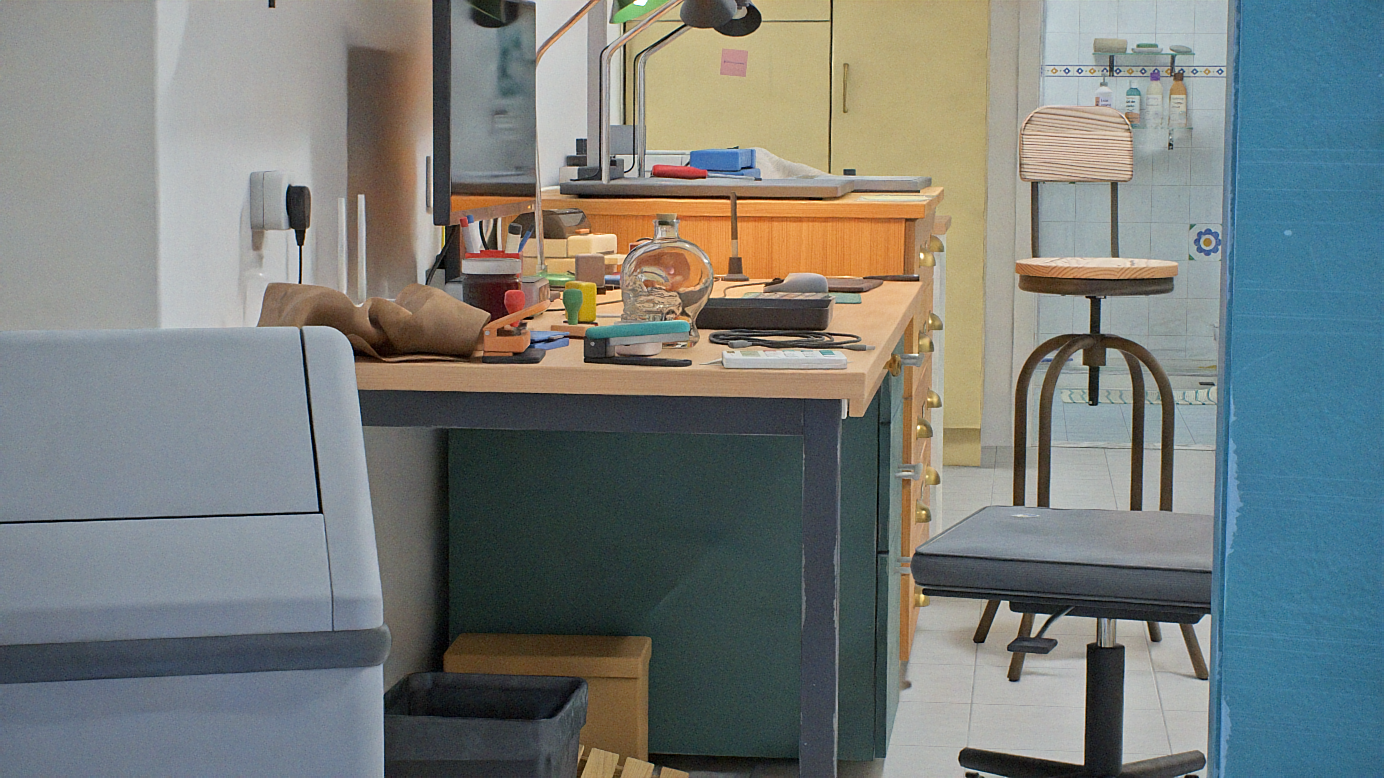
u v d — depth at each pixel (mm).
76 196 2878
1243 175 990
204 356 2185
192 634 2052
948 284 7745
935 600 5702
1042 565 3496
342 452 2158
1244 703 1009
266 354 2198
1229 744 1013
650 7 4273
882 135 7724
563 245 4395
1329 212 980
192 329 2205
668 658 4183
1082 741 4431
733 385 2932
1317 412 989
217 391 2168
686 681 4183
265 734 2075
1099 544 3625
